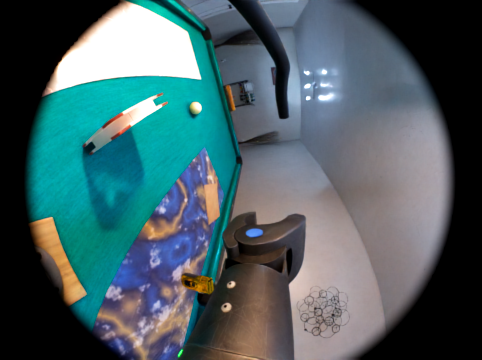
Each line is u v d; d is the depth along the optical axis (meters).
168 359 0.156
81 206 0.136
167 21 0.277
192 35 0.485
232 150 1.194
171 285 0.309
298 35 1.853
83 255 0.118
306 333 0.680
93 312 0.084
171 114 0.399
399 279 0.491
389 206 0.814
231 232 0.131
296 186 2.312
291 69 2.666
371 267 0.926
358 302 0.718
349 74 1.028
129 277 0.195
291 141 3.976
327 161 2.235
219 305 0.057
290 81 2.883
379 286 0.712
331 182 2.147
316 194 2.041
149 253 0.269
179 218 0.411
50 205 0.080
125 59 0.187
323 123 2.142
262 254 0.105
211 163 0.711
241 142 4.112
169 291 0.294
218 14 1.257
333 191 1.989
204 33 0.640
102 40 0.104
